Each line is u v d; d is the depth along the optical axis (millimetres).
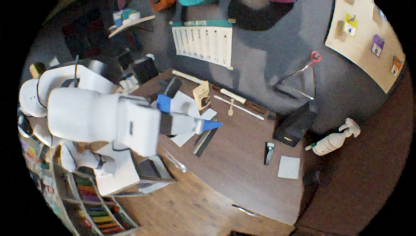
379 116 103
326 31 157
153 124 115
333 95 273
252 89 540
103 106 102
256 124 492
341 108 268
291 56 305
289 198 265
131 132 115
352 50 122
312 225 107
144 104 138
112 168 454
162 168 967
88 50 1015
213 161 393
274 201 269
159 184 850
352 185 103
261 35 316
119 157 533
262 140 440
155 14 488
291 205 242
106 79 144
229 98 601
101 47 1232
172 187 952
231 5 272
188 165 382
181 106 573
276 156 389
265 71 422
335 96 268
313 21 163
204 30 433
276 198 276
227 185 330
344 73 196
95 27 827
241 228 615
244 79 527
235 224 659
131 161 527
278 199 272
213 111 546
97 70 122
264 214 239
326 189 208
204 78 722
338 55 179
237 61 474
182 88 668
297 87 371
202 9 341
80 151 904
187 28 473
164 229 568
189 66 725
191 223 670
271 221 626
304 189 275
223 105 570
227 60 501
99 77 130
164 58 852
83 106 76
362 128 189
